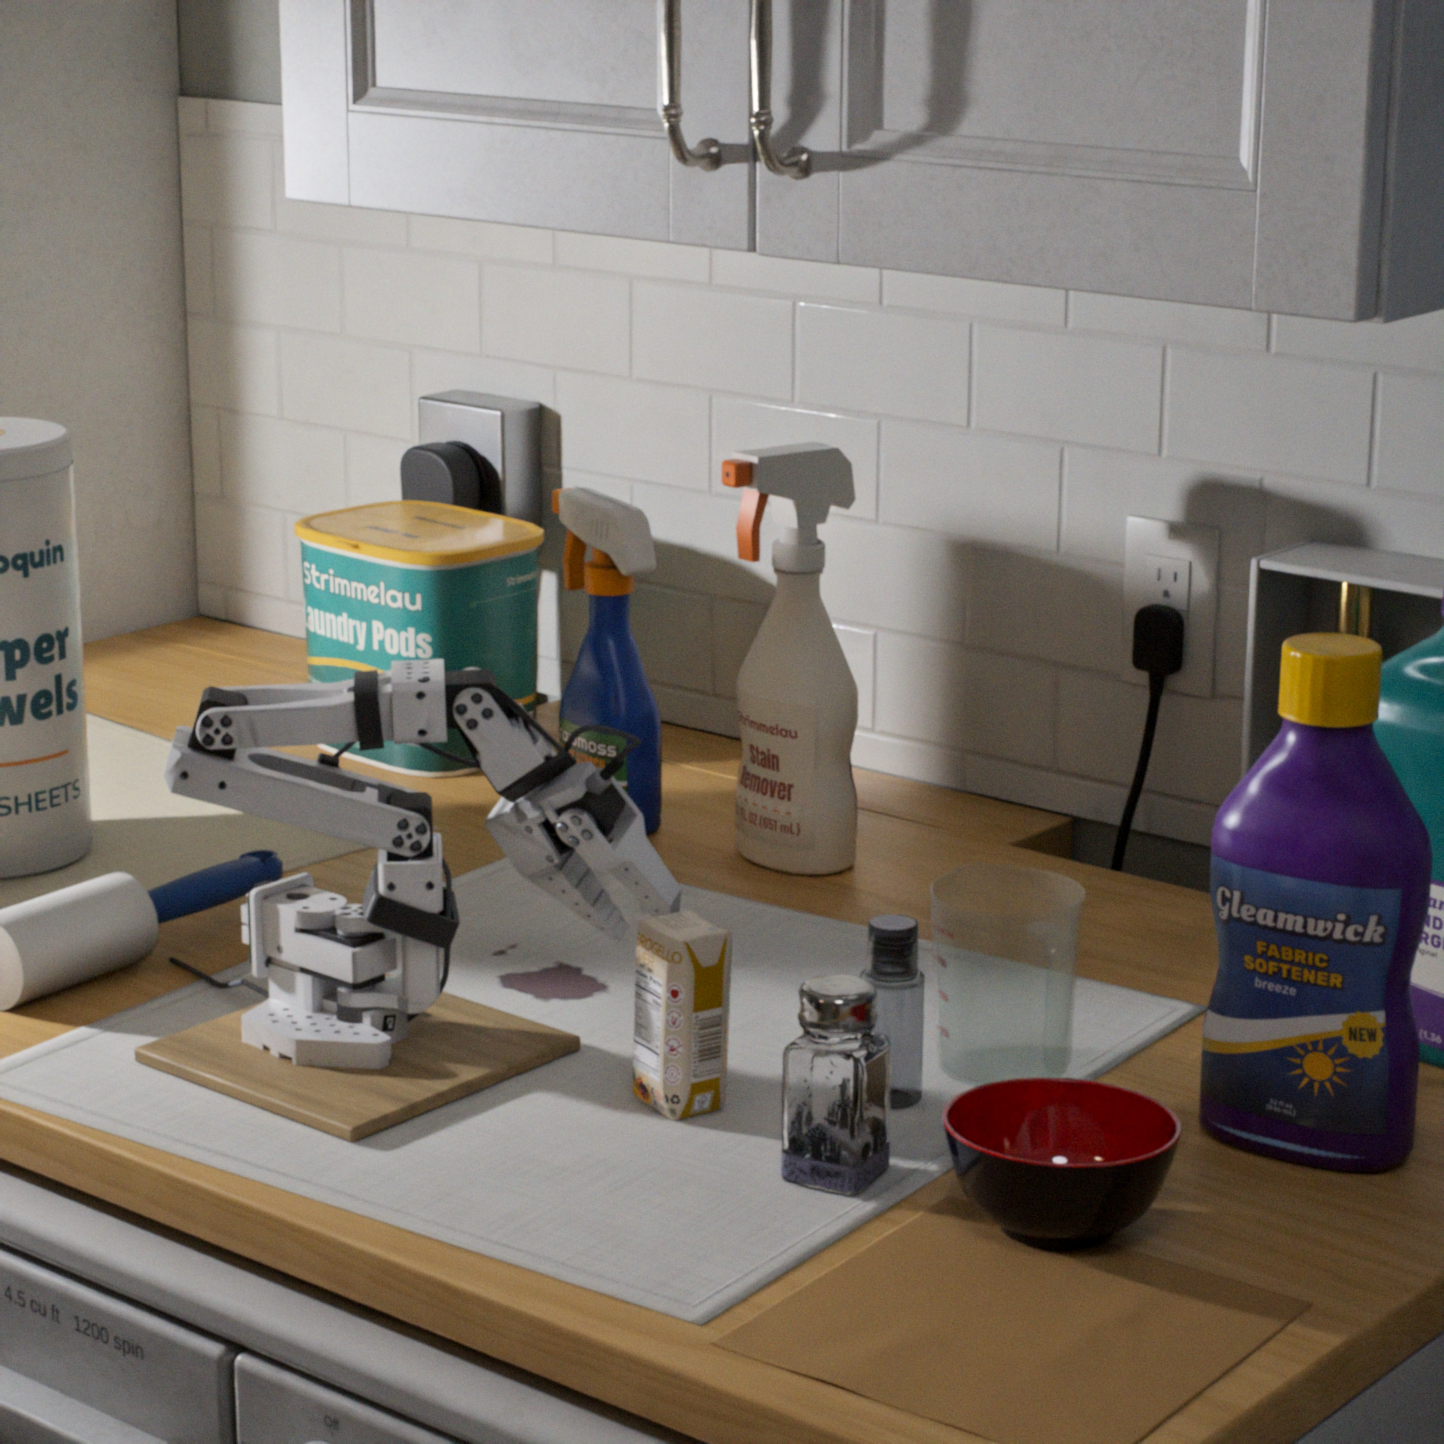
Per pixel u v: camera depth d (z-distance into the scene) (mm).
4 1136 1724
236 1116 1706
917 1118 1707
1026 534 2194
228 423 2683
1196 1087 1751
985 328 2180
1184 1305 1496
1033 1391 1414
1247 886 1628
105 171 2599
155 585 2717
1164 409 2104
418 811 1739
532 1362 1495
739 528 2040
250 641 2671
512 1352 1502
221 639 2677
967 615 2240
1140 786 2143
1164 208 1546
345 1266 1566
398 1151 1662
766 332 2301
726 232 1719
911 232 1643
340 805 1721
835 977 1619
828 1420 1389
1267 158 1505
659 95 1736
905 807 2237
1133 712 2169
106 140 2594
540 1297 1502
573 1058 1786
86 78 2568
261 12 2569
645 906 1762
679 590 2405
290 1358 1565
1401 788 1611
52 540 2043
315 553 2320
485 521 2349
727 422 2341
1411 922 1606
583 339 2413
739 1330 1470
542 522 2479
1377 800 1596
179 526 2726
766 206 1698
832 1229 1573
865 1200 1606
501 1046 1780
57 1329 1678
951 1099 1587
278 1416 1575
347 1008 1791
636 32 1740
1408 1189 1624
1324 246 1496
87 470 2639
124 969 1921
